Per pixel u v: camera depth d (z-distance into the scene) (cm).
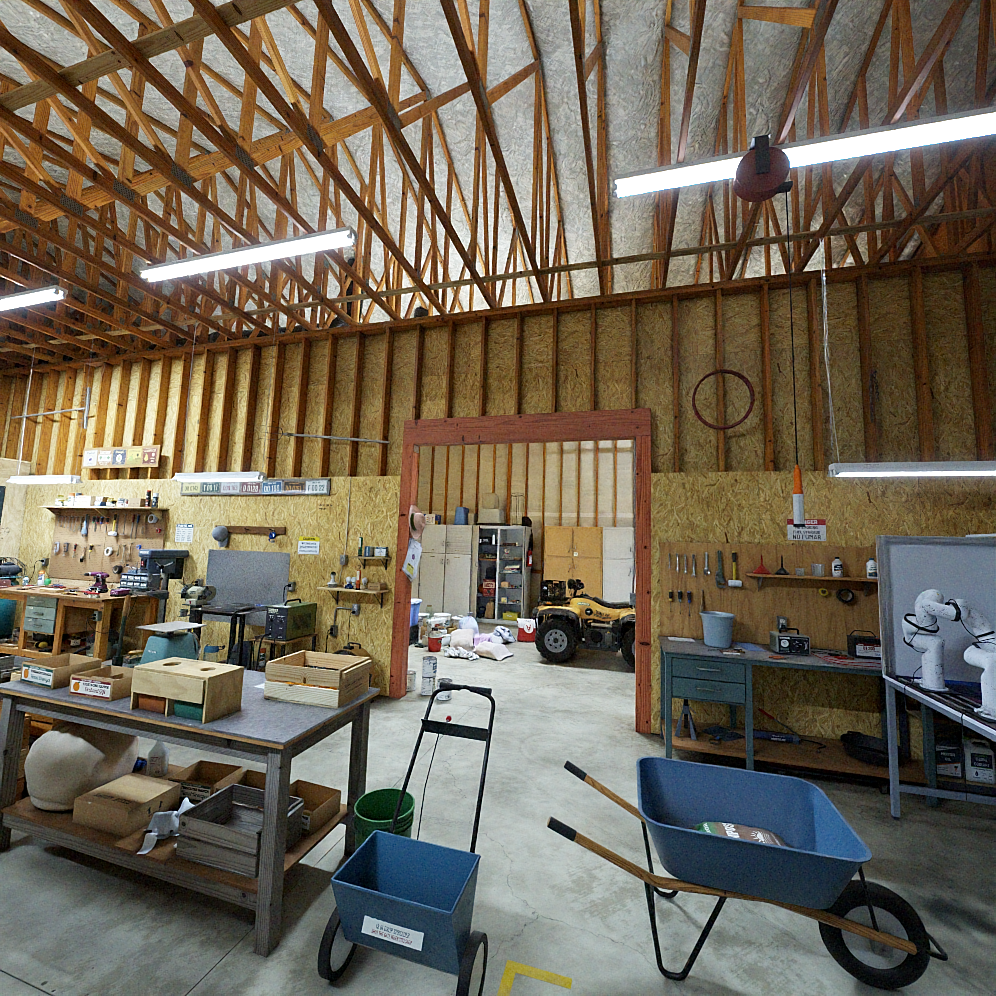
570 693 521.3
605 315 480.5
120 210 654.7
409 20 385.6
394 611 497.1
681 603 415.2
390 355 543.3
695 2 224.6
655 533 429.9
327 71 436.4
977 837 270.5
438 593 1009.0
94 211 661.1
